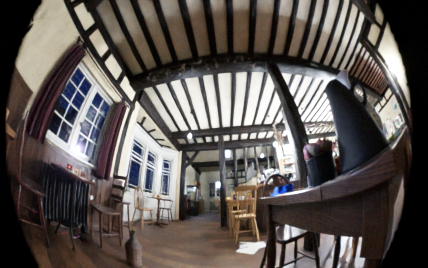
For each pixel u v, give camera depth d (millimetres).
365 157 74
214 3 1302
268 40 1756
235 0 1234
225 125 4296
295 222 284
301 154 1217
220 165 3936
